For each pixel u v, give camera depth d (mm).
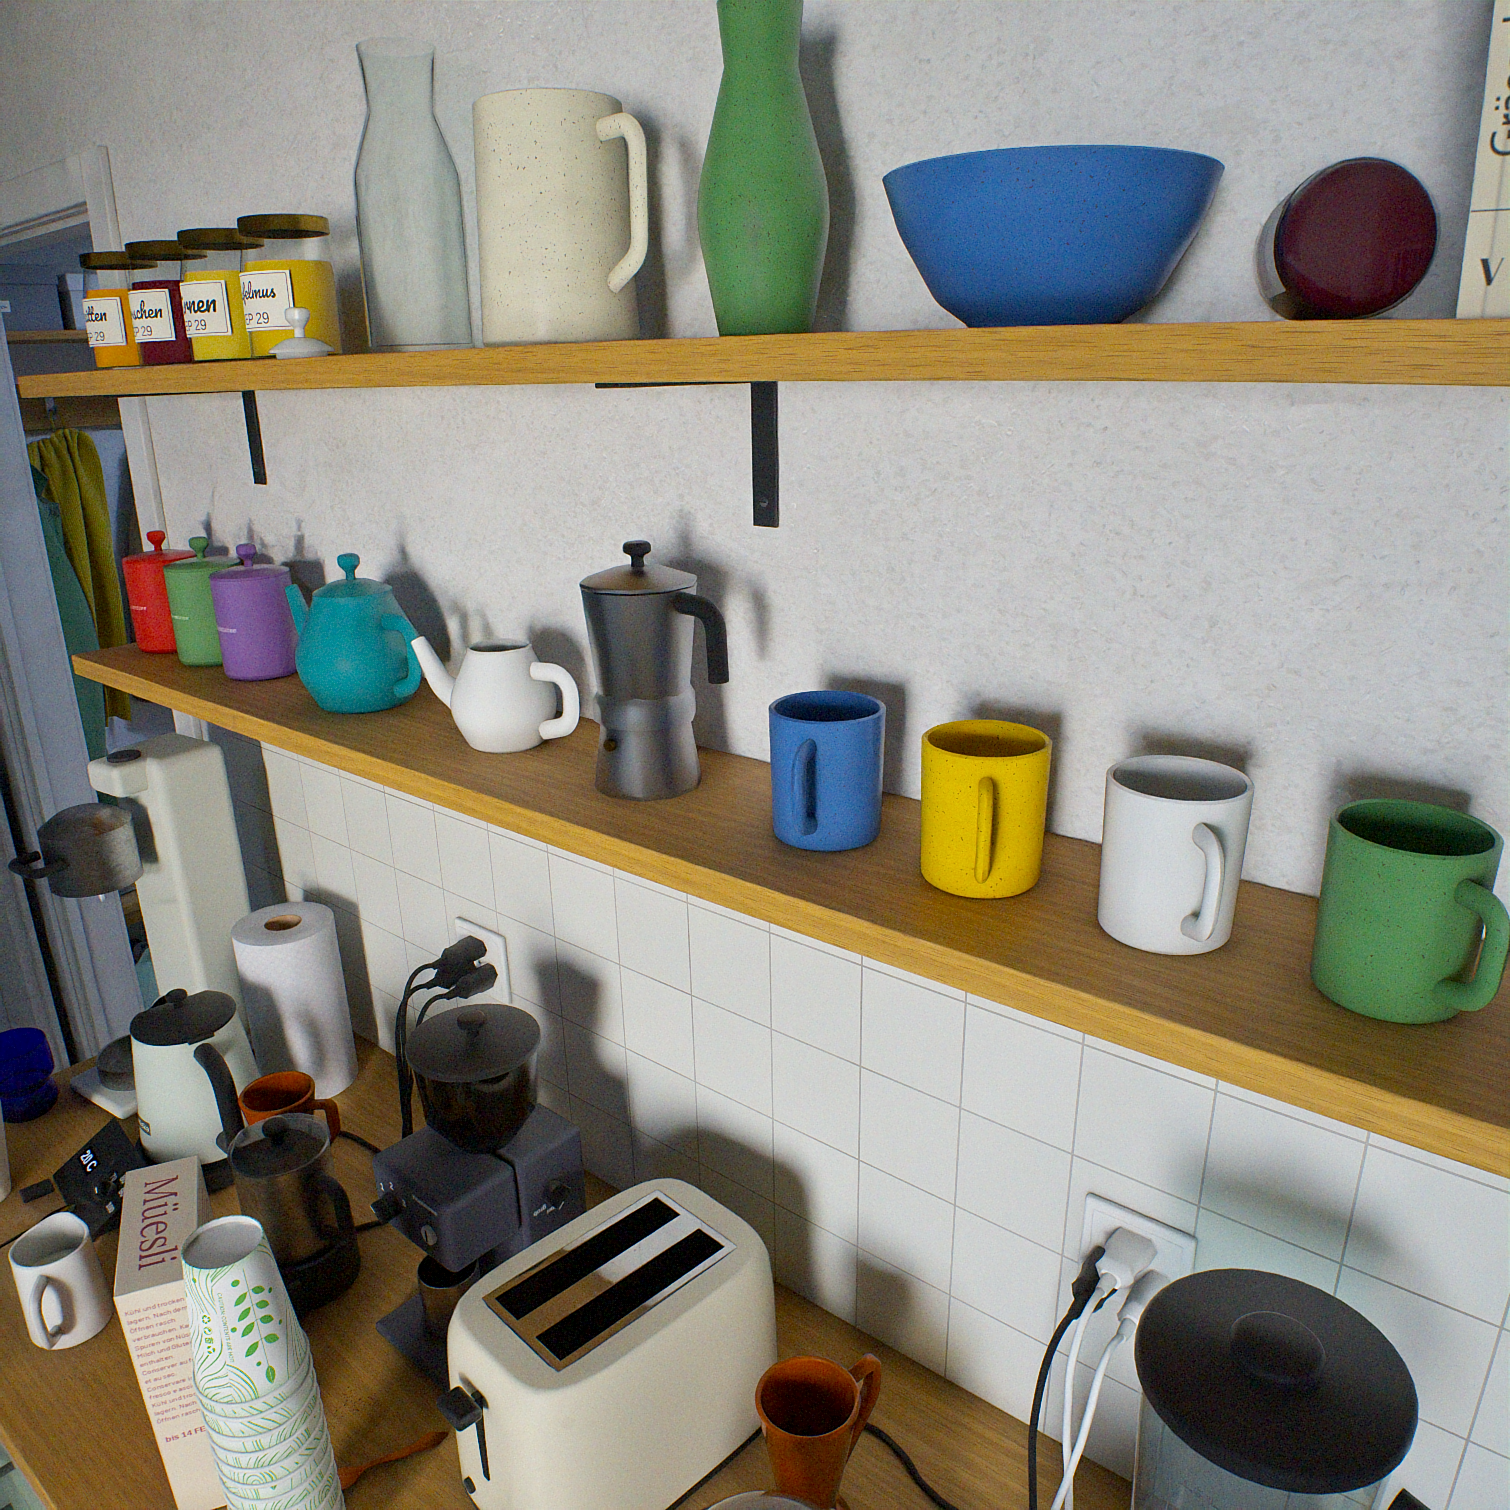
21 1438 987
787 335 630
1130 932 662
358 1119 1436
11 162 1643
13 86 1580
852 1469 961
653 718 891
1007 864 721
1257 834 740
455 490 1170
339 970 1473
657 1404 876
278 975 1403
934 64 737
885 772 918
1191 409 696
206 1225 780
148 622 1407
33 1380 1048
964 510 812
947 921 705
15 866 1333
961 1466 961
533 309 817
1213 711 737
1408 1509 559
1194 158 545
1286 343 473
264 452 1387
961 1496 934
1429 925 559
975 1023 917
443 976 1325
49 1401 1026
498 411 1096
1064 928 693
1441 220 587
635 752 901
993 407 777
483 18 975
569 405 1033
